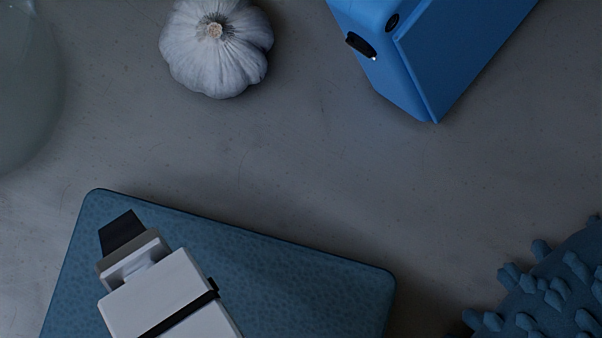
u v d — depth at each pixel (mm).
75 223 870
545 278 810
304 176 871
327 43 884
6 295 864
